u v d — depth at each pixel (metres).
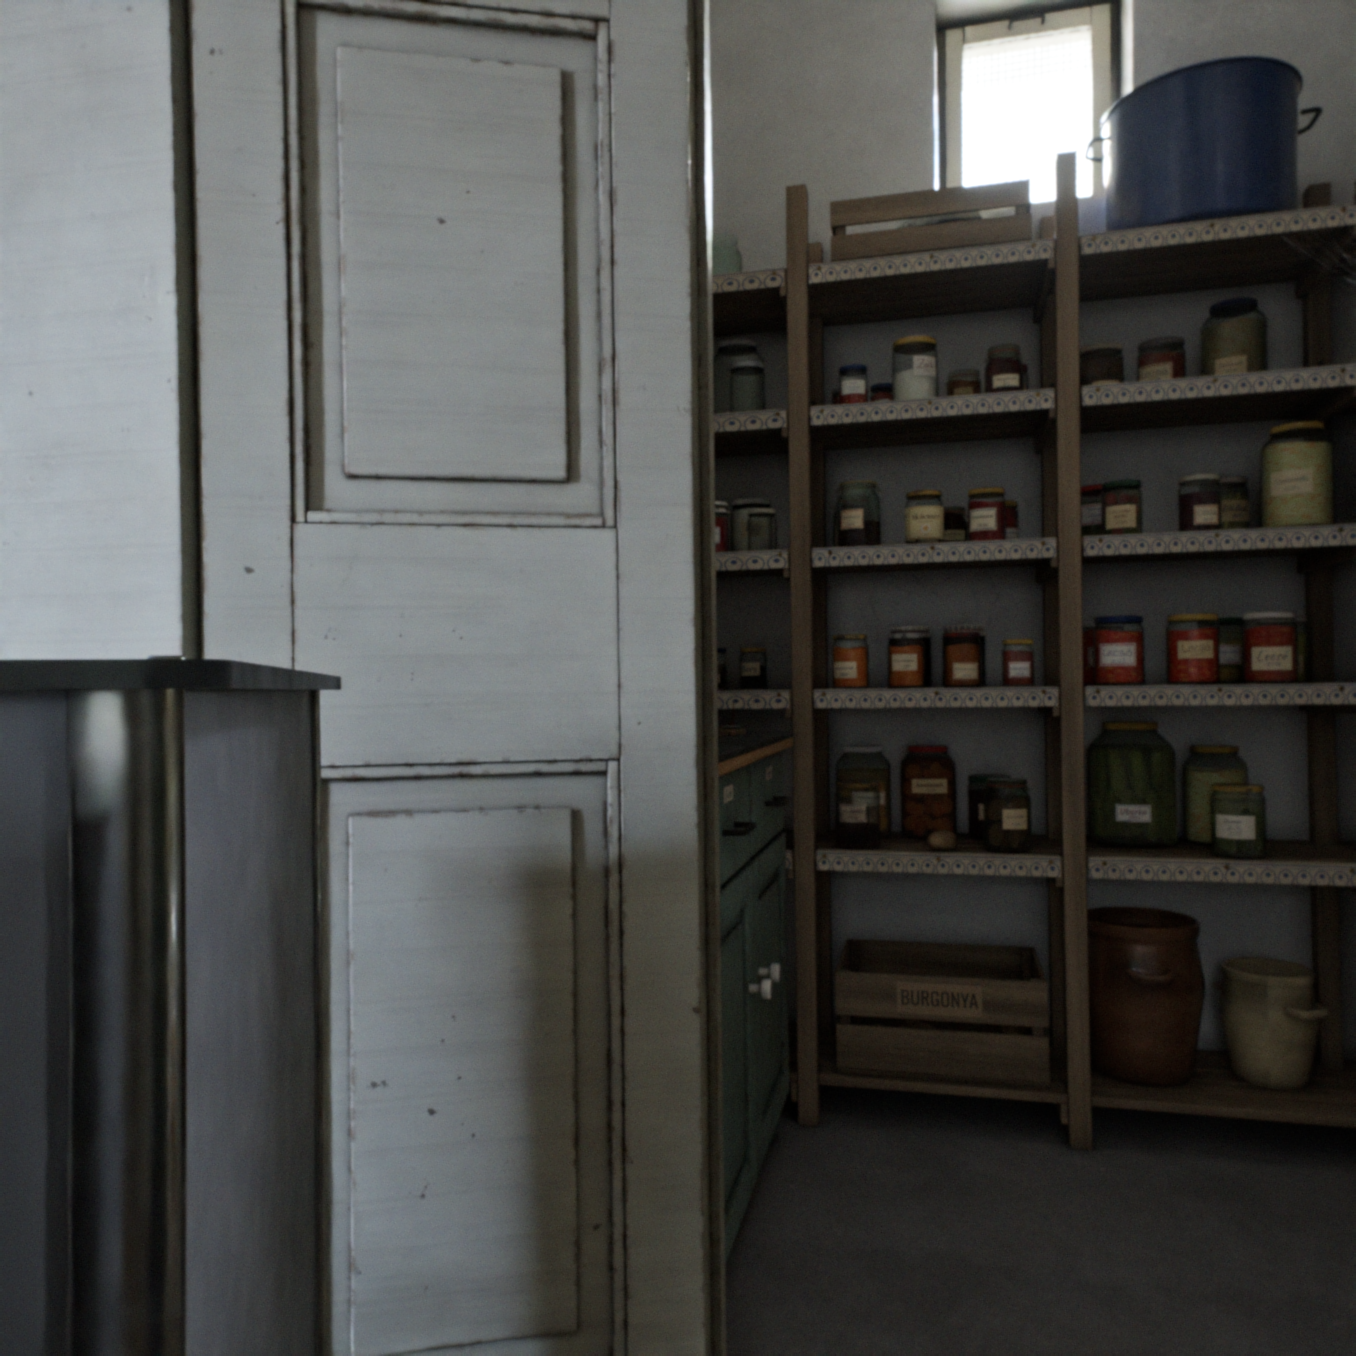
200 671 0.348
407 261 1.012
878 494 2.459
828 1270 1.635
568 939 1.034
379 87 1.009
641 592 1.044
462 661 1.014
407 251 1.012
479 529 1.018
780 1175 1.949
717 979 1.166
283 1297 0.610
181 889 0.355
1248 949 2.281
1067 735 2.051
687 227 1.055
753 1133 1.712
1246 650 2.049
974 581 2.410
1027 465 2.384
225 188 0.979
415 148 1.014
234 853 0.471
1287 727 2.265
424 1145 1.009
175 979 0.353
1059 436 2.056
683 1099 1.048
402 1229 1.005
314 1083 0.757
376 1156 1.001
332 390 1.006
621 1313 1.039
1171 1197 1.860
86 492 1.060
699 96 1.169
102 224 1.056
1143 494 2.330
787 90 2.509
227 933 0.454
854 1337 1.470
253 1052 0.515
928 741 2.432
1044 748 2.375
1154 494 2.325
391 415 1.008
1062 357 2.055
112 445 1.053
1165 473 2.320
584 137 1.050
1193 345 2.308
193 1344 0.392
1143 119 2.059
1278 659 2.004
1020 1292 1.575
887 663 2.453
